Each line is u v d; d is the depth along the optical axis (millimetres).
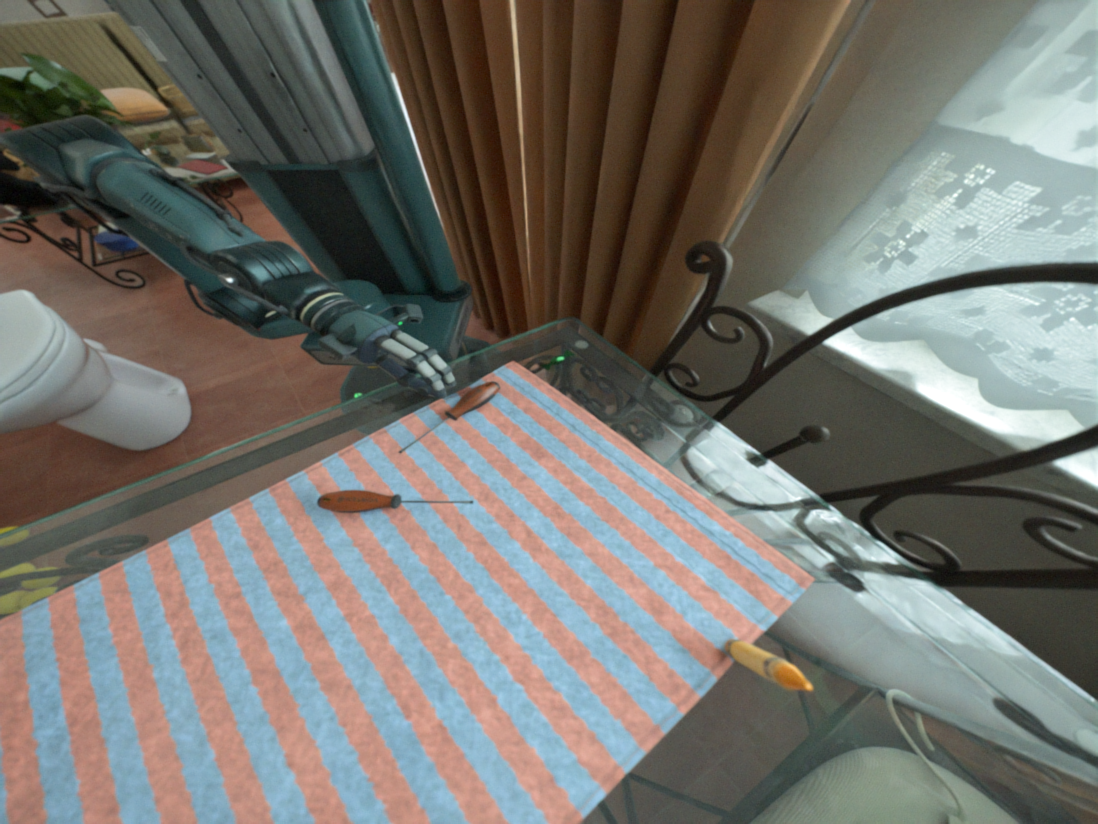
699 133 416
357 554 319
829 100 387
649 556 312
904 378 445
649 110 410
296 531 333
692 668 265
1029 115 298
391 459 375
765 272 553
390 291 742
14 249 2003
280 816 227
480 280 1216
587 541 321
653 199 465
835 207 432
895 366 457
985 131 320
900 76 332
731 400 380
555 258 733
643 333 694
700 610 287
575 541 321
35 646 284
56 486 1133
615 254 604
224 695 263
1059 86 259
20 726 256
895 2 315
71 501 1102
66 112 1233
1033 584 247
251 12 358
